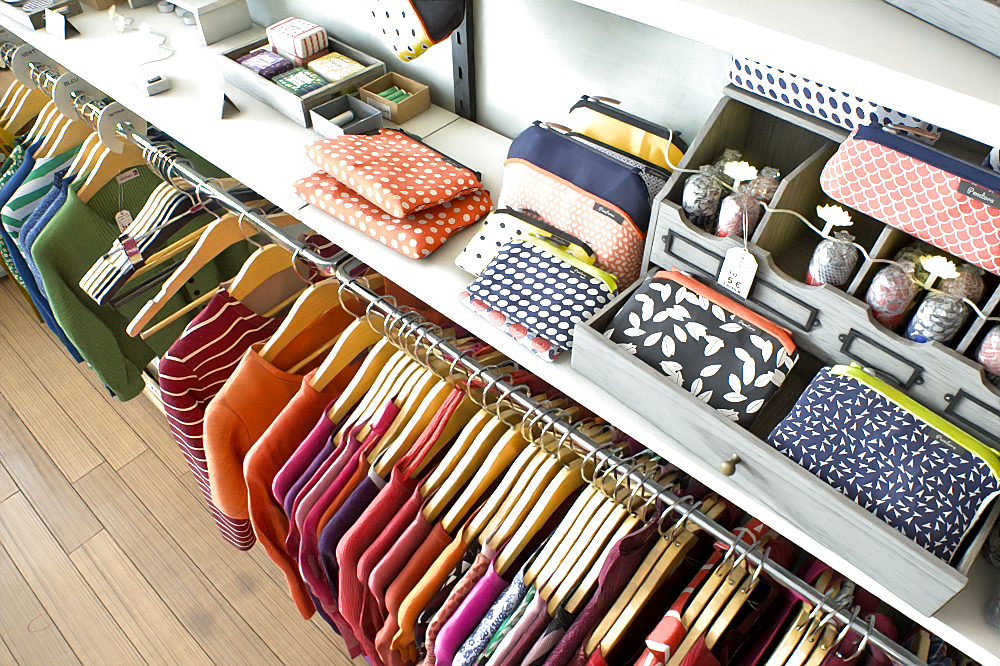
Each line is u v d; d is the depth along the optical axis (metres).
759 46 0.367
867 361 0.579
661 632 0.735
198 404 1.133
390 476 0.975
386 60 1.089
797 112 0.614
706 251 0.640
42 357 2.331
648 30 0.756
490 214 0.781
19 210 1.393
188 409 1.111
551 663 0.759
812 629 0.702
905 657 0.607
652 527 0.771
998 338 0.509
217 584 1.795
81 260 1.375
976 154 0.571
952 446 0.529
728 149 0.704
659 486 0.729
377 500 0.889
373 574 0.861
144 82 1.066
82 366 2.304
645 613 0.927
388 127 1.001
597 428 0.949
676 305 0.651
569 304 0.702
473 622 0.820
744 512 0.991
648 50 0.770
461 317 0.747
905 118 0.555
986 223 0.499
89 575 1.807
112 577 1.804
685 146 0.737
